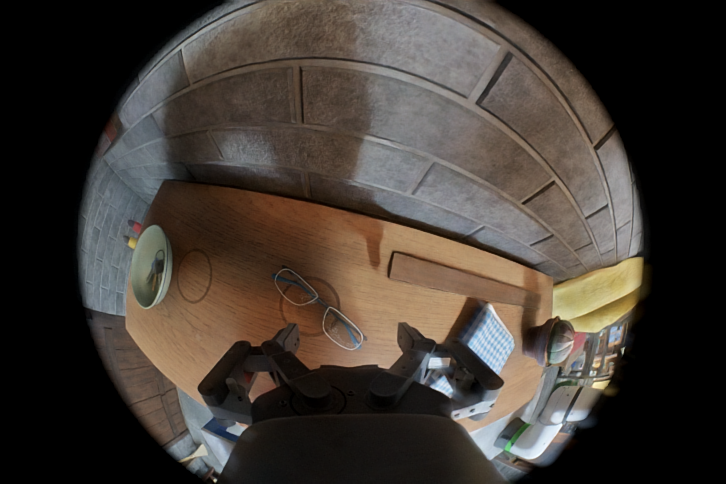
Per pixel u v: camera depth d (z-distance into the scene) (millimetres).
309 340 183
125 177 197
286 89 104
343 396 55
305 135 160
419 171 184
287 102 119
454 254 247
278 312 187
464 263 246
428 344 96
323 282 206
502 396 180
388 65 79
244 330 172
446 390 173
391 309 209
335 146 172
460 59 56
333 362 179
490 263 256
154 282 138
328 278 209
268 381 156
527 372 200
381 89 101
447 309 220
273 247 209
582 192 86
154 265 145
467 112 98
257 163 217
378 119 132
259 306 185
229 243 200
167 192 198
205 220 201
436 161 167
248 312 180
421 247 241
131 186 279
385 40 58
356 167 199
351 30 51
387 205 265
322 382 55
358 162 191
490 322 192
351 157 185
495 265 257
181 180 265
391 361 189
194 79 58
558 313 387
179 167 212
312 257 214
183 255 179
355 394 57
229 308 176
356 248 226
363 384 64
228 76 77
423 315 213
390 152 167
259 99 111
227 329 167
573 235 159
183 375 120
